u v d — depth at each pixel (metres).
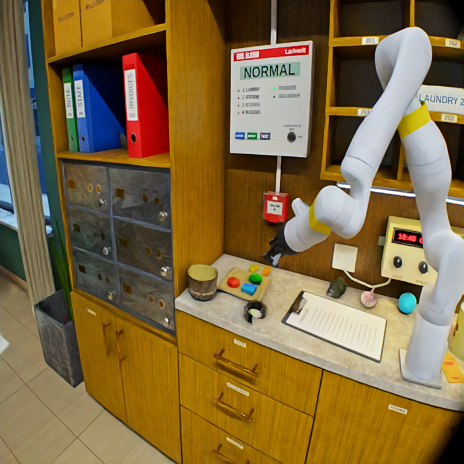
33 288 2.411
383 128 0.530
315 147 1.086
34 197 2.051
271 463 1.005
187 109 1.012
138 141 1.101
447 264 0.594
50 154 2.170
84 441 1.556
